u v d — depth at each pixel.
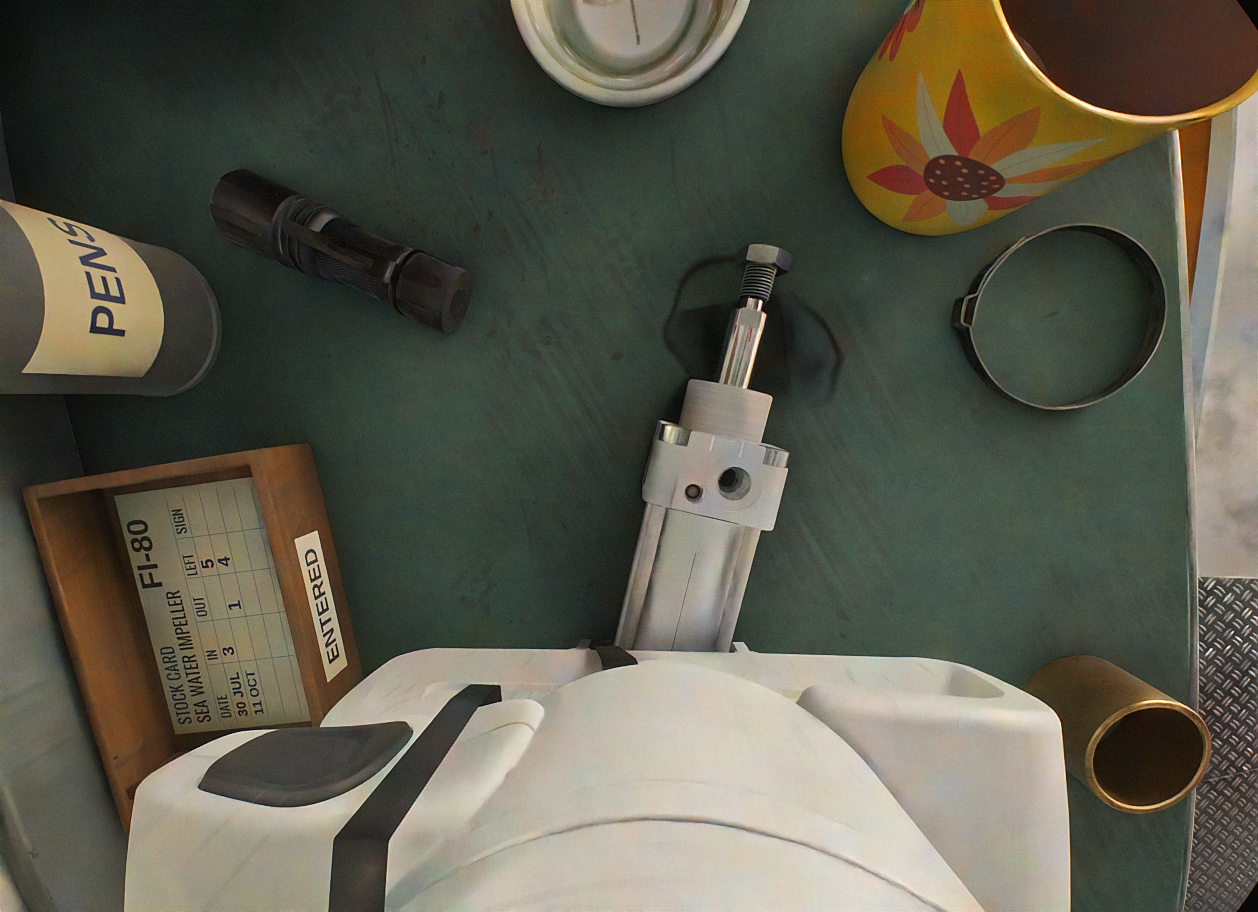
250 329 0.250
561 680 0.159
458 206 0.236
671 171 0.228
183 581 0.262
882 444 0.237
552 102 0.228
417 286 0.214
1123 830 0.251
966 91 0.145
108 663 0.251
